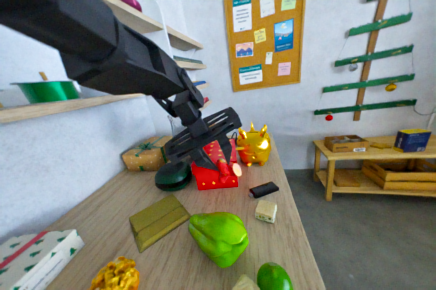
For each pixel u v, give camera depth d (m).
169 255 0.329
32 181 0.444
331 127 1.645
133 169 0.669
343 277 1.031
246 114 1.738
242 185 0.489
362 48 1.382
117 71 0.154
